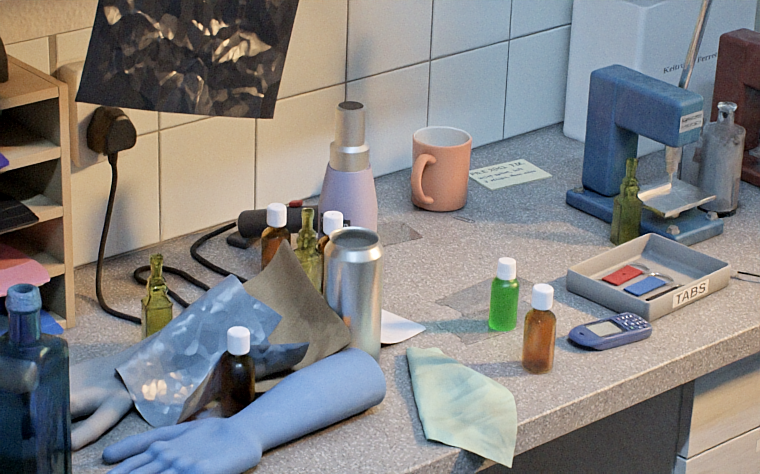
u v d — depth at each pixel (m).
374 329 2.266
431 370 2.288
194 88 2.155
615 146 2.713
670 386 2.382
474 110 2.920
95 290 2.484
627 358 2.367
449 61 2.853
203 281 2.517
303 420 2.141
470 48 2.872
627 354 2.376
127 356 2.237
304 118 2.706
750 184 2.863
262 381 2.250
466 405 2.238
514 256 2.616
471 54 2.877
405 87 2.812
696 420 2.513
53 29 2.399
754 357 2.551
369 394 2.194
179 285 2.505
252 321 2.292
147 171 2.560
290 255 2.301
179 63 2.129
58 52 2.411
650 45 2.874
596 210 2.730
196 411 2.198
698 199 2.678
